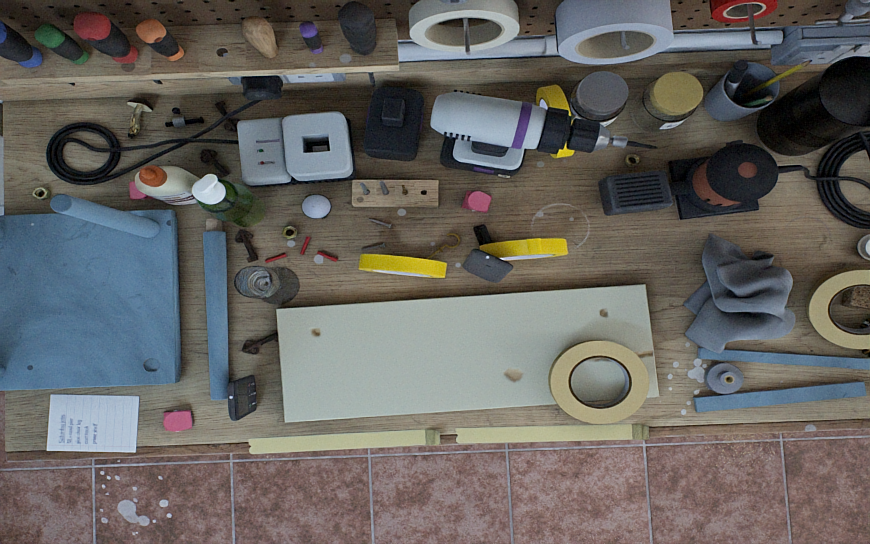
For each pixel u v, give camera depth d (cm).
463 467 201.3
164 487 200.7
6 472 200.9
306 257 117.7
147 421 115.5
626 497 200.7
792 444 202.0
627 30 83.0
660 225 118.2
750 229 118.2
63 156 118.9
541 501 200.6
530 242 105.8
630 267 117.6
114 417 115.4
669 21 83.8
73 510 200.2
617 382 114.4
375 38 90.3
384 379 114.3
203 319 116.8
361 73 113.0
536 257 115.3
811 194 118.7
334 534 199.8
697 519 200.3
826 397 114.8
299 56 90.1
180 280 117.3
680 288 117.4
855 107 110.7
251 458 201.4
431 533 199.8
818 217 118.4
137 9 85.4
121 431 115.3
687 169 117.3
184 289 117.2
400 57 105.3
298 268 117.5
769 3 83.7
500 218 118.2
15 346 113.6
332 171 112.2
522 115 96.1
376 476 201.0
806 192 118.7
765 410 115.8
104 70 89.9
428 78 116.1
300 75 105.7
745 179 105.0
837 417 115.8
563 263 117.7
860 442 202.1
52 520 199.9
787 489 201.1
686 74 108.8
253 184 115.0
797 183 118.8
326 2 85.4
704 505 200.6
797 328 116.9
